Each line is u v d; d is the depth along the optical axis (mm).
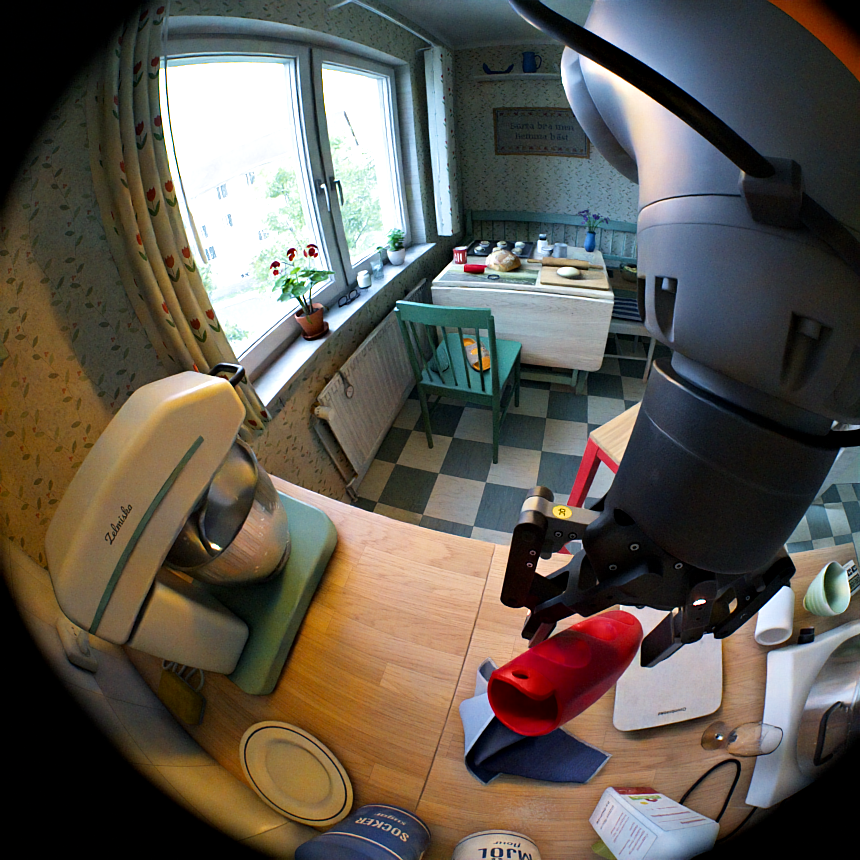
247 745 142
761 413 57
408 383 1865
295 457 1079
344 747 196
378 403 1552
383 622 359
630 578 94
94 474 130
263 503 314
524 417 1885
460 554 446
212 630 214
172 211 334
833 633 161
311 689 260
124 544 133
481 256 1927
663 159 56
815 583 243
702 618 91
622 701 238
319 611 361
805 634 194
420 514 1431
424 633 350
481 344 1528
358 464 1412
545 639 130
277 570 358
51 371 190
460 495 1508
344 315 1231
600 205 2277
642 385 2048
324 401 1122
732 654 251
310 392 1145
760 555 57
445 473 1610
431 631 352
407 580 413
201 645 188
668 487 74
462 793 156
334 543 436
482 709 238
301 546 402
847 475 1009
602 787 143
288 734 183
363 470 1591
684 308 60
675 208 55
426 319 1151
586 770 168
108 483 131
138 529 154
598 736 212
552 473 1578
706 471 64
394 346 1633
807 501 51
